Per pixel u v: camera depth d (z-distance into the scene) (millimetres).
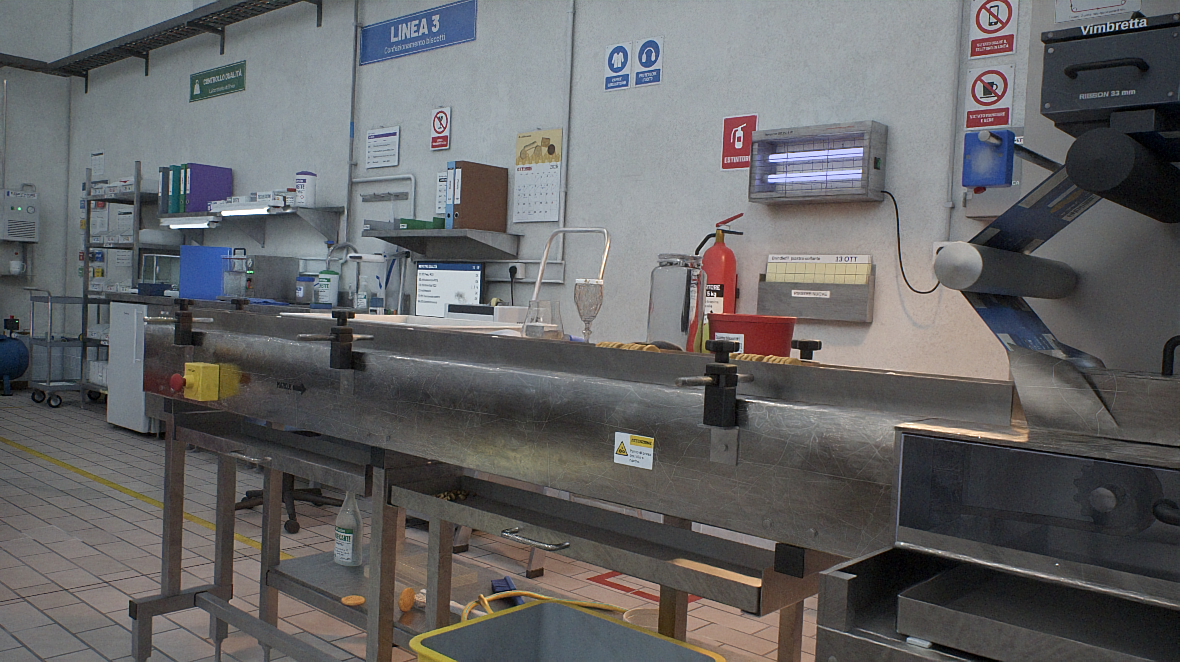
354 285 5388
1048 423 1003
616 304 4076
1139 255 1158
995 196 2899
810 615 3131
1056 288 1145
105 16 7782
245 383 2041
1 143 7920
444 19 4856
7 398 7517
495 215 4466
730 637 2890
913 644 855
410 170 5045
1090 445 911
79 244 8138
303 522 4043
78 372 8127
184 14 6277
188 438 2226
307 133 5724
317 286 5644
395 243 4822
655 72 3935
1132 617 945
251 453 2029
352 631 2793
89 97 8002
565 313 4278
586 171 4196
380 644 1732
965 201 2954
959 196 3092
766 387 1235
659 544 1500
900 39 3229
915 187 3191
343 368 1756
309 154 5708
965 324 3078
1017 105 2972
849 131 3219
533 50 4423
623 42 4055
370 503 4456
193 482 4735
